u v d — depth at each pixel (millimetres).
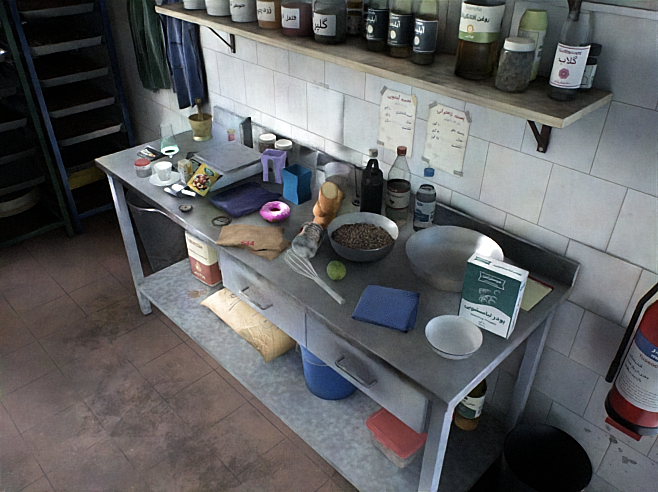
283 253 1717
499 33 1333
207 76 2557
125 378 2414
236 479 2012
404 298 1516
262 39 1760
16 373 2435
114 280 3000
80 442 2140
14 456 2086
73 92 3320
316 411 2023
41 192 3374
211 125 2444
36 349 2559
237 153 2188
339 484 1997
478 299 1392
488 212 1707
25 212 3603
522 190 1590
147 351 2552
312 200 2001
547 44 1374
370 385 1411
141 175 2135
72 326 2692
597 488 1832
